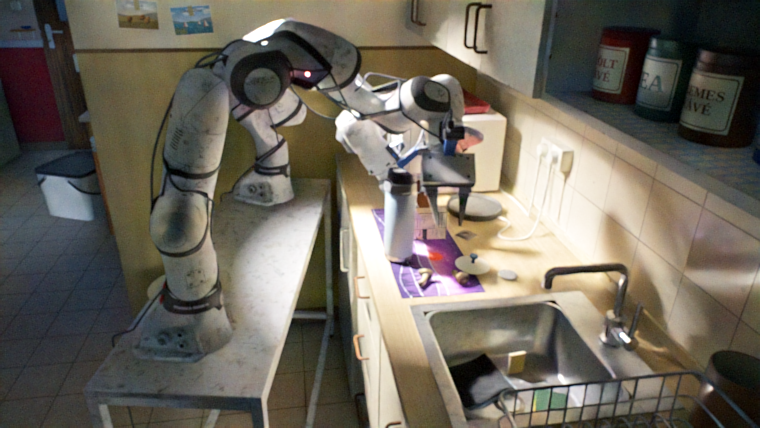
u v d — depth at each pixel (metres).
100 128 2.088
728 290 0.967
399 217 1.366
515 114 1.843
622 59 0.896
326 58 1.054
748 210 0.567
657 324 1.156
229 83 1.005
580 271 1.036
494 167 1.831
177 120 1.014
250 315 1.350
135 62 2.007
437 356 1.093
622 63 0.898
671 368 1.074
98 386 1.120
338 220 2.275
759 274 0.900
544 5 0.952
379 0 2.048
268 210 1.916
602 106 0.910
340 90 1.083
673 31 0.997
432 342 1.133
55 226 3.517
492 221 1.674
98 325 2.577
